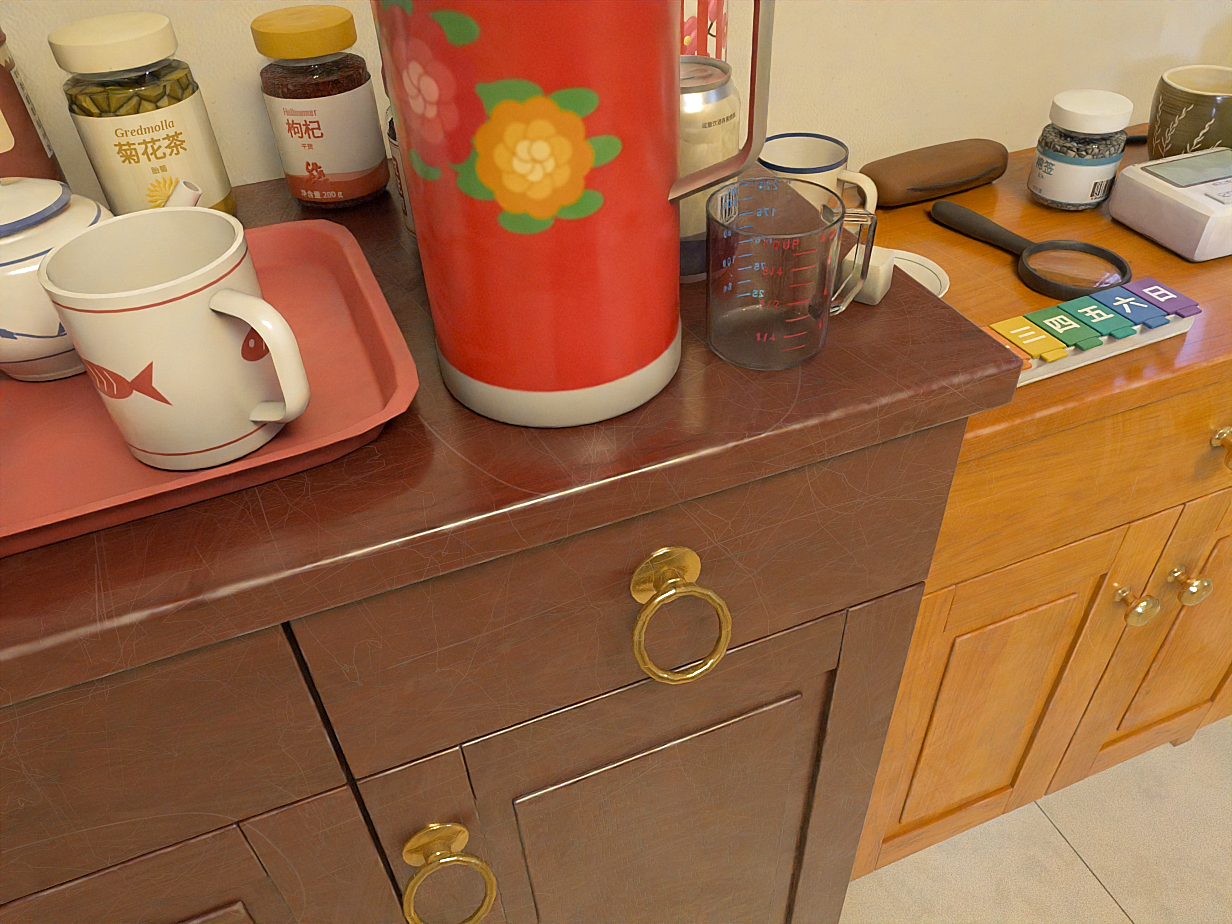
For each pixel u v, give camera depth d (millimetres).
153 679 411
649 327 437
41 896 469
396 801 531
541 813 603
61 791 430
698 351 498
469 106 353
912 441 509
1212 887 1108
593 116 358
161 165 580
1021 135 971
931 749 913
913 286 541
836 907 899
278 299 558
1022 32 895
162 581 383
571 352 422
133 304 372
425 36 343
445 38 339
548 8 329
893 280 547
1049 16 895
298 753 476
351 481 427
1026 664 877
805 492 501
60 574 388
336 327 530
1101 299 680
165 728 431
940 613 754
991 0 861
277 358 390
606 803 626
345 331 526
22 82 564
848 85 859
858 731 693
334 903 571
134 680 407
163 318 380
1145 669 1004
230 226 421
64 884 472
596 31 339
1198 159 803
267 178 719
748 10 781
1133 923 1082
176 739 438
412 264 588
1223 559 900
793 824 766
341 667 450
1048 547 754
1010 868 1136
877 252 522
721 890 782
